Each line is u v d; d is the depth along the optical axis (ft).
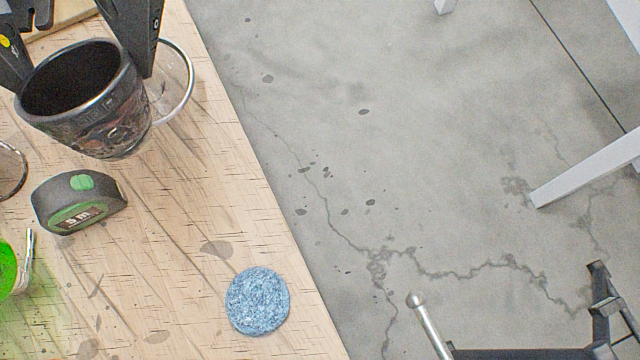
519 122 4.781
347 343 4.208
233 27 5.155
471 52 5.017
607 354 2.896
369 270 4.387
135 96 0.912
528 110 4.817
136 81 0.926
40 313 1.448
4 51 0.922
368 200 4.577
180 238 1.507
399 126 4.791
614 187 4.572
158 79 1.638
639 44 2.779
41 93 0.950
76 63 0.984
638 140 2.991
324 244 4.463
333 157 4.709
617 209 4.511
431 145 4.727
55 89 0.977
